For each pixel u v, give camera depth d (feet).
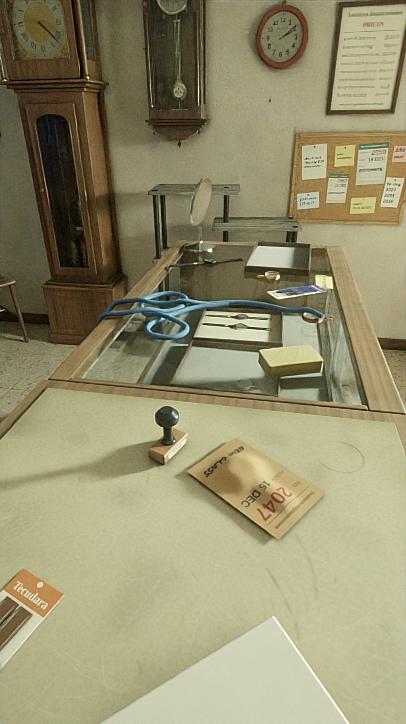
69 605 1.319
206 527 1.566
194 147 7.891
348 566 1.423
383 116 7.118
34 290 10.035
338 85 7.017
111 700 1.102
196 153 7.934
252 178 7.962
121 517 1.610
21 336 9.849
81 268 8.574
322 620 1.271
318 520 1.587
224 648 1.055
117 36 7.275
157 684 1.132
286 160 7.710
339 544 1.497
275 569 1.417
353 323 3.108
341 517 1.598
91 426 2.091
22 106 7.365
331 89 7.030
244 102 7.395
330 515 1.607
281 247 4.884
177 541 1.515
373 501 1.663
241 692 0.974
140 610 1.304
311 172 7.692
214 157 7.910
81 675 1.153
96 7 7.132
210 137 7.760
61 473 1.815
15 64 6.991
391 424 2.078
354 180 7.626
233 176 8.007
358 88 6.986
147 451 1.929
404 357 8.782
